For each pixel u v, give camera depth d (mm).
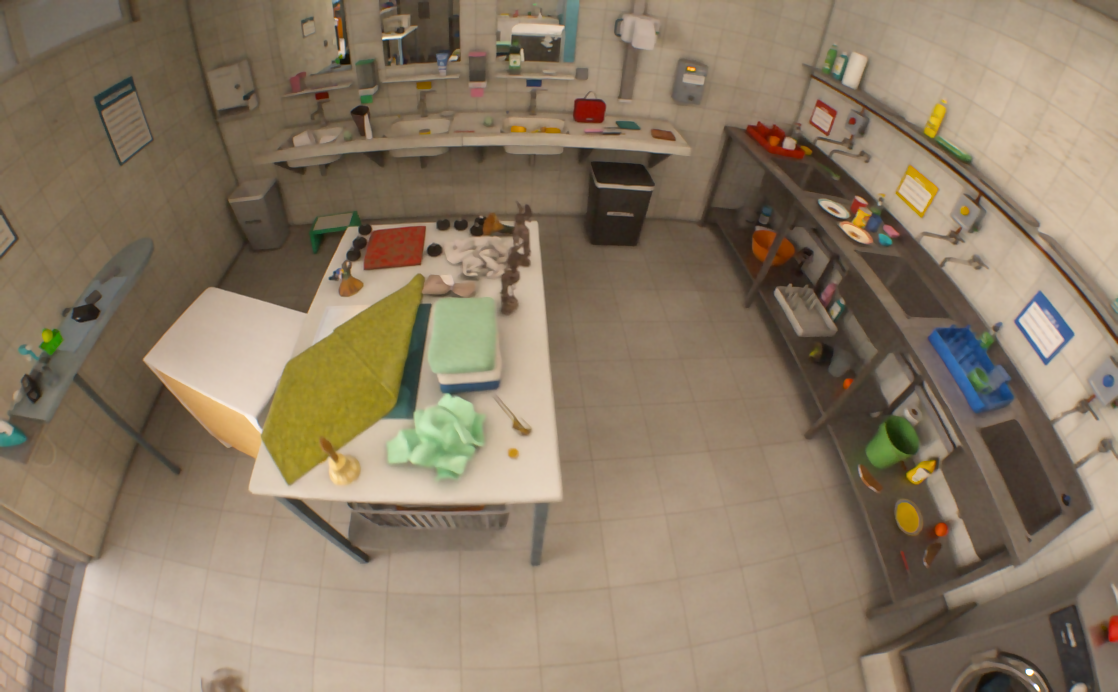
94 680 827
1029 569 990
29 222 917
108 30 1089
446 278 1357
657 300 2732
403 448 973
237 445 1608
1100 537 682
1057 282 991
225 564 1406
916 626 1361
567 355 2370
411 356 1197
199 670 1067
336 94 2360
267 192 2580
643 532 1734
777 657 1352
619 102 2642
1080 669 380
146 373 1815
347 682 1200
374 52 2195
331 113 2455
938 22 1277
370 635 1343
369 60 2187
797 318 2445
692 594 1552
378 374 1135
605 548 1679
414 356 1198
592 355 2383
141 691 901
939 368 1277
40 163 912
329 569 1494
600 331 2509
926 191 1677
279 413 1022
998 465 1195
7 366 842
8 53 548
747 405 2221
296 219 3047
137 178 1614
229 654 1154
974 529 1034
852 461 1790
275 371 1289
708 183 3172
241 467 1728
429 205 3139
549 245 3042
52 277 1099
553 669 1334
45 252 1039
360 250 1516
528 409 1113
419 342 1234
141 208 1692
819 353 2168
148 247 1443
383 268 1451
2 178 714
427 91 2400
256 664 1160
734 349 2495
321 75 2236
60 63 840
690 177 3126
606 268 2911
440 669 1294
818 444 2069
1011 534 812
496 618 1454
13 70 608
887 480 1716
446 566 1575
